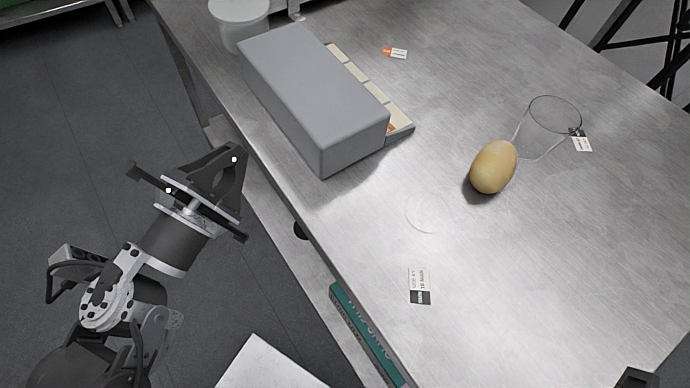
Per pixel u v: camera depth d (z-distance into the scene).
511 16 0.818
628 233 0.542
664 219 0.558
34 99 1.802
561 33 0.794
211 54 0.704
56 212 1.491
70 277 0.366
